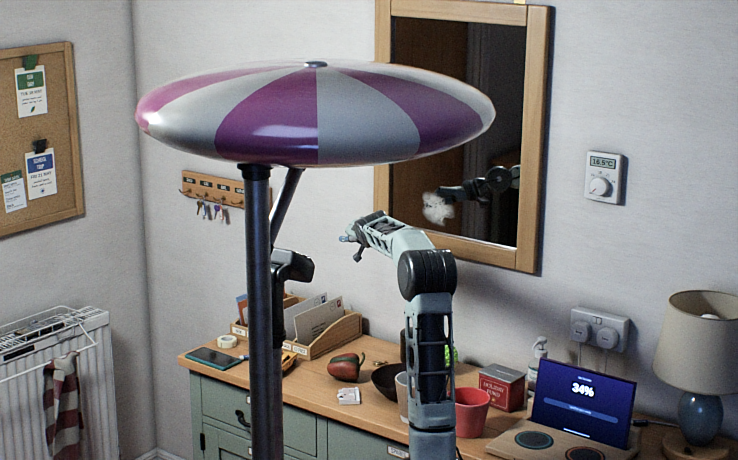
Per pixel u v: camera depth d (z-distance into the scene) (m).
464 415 2.620
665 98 2.575
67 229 3.524
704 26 2.480
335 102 1.627
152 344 3.920
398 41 2.970
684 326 2.437
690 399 2.534
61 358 3.316
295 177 1.798
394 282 3.192
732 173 2.522
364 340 3.233
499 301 2.988
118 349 3.799
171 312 3.816
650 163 2.635
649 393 2.782
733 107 2.485
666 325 2.494
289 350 3.123
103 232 3.649
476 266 3.006
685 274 2.649
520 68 2.769
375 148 1.580
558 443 2.588
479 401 2.698
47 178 3.402
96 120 3.540
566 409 2.649
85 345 3.495
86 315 3.531
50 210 3.436
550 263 2.865
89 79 3.488
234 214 3.518
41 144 3.344
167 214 3.709
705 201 2.576
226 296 3.631
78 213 3.521
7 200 3.299
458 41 2.858
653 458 2.562
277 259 2.248
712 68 2.492
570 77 2.706
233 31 3.335
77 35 3.419
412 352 3.042
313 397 2.864
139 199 3.753
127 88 3.621
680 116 2.563
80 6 3.408
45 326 3.369
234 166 3.467
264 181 1.696
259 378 1.787
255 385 1.792
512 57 2.775
